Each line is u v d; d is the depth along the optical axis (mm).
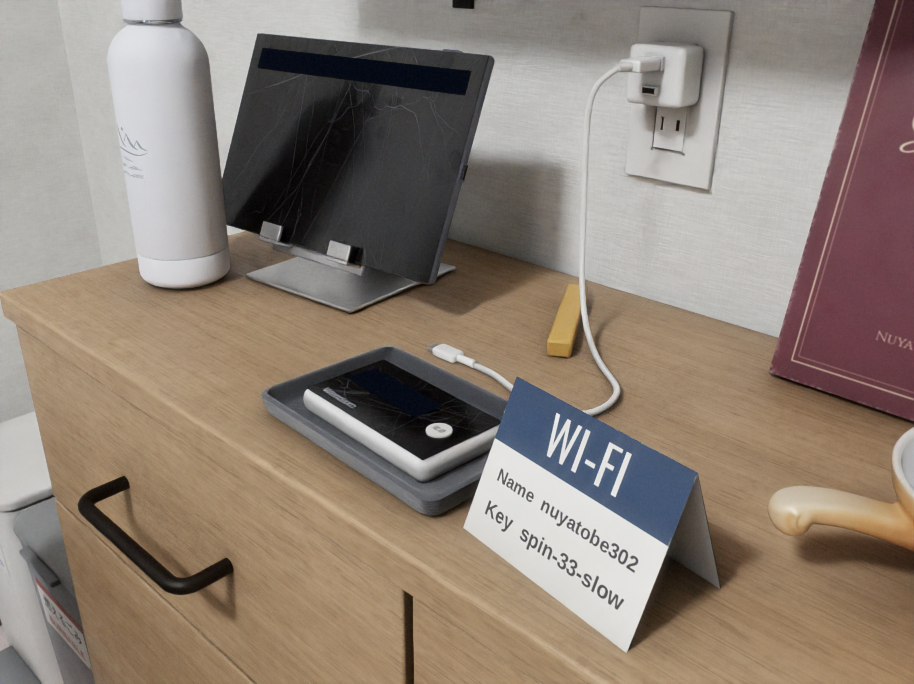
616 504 344
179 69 608
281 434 479
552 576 363
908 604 359
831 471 450
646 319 633
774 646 336
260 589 510
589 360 569
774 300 614
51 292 671
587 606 348
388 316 633
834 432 486
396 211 619
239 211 715
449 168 595
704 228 635
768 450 468
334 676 477
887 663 329
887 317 497
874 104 495
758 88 577
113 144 1252
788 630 344
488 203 777
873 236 499
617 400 519
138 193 642
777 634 342
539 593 363
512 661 352
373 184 633
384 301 660
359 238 637
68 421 659
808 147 566
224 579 542
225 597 550
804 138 566
